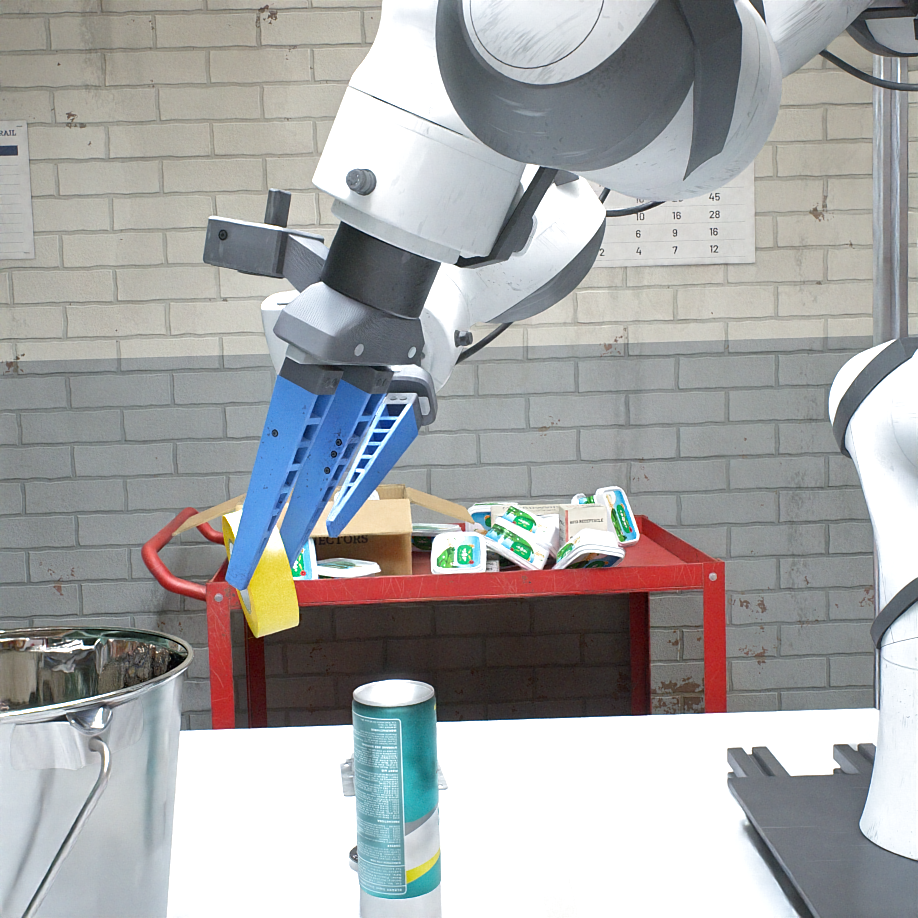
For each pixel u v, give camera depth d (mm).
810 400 2767
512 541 2216
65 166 2673
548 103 437
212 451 2733
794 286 2746
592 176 506
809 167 2725
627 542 2537
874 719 1484
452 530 2557
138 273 2696
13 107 2659
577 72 429
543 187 594
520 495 2763
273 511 610
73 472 2726
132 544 2744
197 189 2686
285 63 2670
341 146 567
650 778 1306
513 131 454
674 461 2768
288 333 574
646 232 2723
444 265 859
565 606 2787
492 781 1310
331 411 640
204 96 2670
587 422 2755
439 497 2758
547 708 2805
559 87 432
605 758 1373
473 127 470
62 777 787
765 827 1043
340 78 2677
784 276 2743
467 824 1195
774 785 1140
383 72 556
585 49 426
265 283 2707
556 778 1314
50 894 795
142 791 836
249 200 2691
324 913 1016
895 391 976
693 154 498
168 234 2691
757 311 2747
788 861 974
